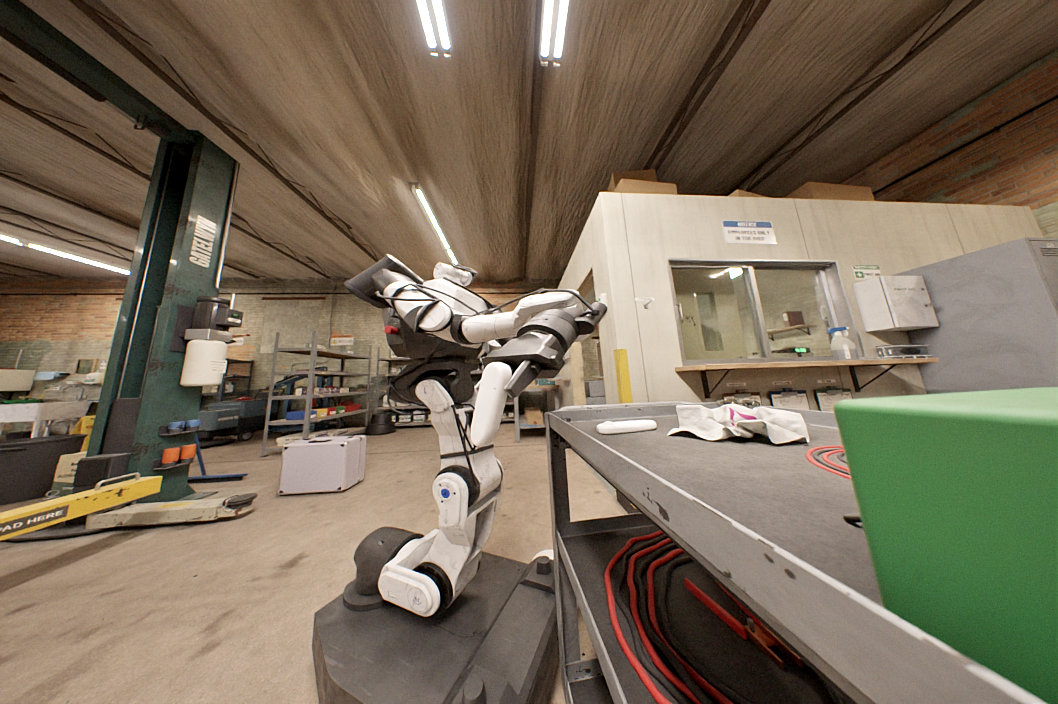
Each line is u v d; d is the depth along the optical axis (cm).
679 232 159.8
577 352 268.0
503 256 415.5
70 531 134.1
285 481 176.1
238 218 317.8
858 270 165.4
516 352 32.7
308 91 171.5
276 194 281.2
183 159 205.9
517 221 339.3
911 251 172.3
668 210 162.0
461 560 64.2
